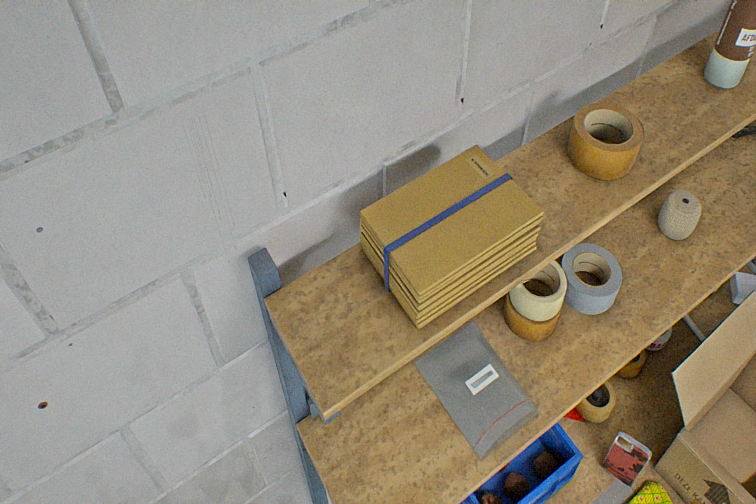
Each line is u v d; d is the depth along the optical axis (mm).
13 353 663
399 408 1020
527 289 1130
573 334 1095
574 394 1023
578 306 1114
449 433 989
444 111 866
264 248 775
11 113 520
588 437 1533
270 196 759
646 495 1421
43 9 489
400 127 830
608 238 1231
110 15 522
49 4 489
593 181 875
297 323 744
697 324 1724
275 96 675
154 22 547
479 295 759
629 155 847
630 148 843
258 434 1076
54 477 821
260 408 1031
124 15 529
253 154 704
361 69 727
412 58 767
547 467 1437
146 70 569
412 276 692
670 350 1676
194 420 937
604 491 1449
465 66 839
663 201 1288
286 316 751
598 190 863
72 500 872
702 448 1274
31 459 774
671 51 1171
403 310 750
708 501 1349
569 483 1464
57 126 550
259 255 768
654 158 899
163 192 659
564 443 1415
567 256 1141
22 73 507
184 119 623
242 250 784
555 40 926
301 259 866
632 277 1168
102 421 812
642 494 1422
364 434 994
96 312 707
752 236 1219
